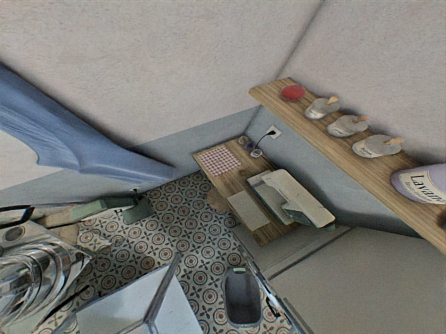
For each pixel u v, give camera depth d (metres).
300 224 0.776
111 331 0.925
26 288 0.707
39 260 0.811
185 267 1.265
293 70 0.494
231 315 1.031
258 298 1.058
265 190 0.787
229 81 0.467
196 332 0.927
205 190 1.583
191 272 1.249
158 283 1.038
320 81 0.444
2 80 0.215
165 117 0.506
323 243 0.613
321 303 0.382
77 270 0.886
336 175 0.593
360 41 0.330
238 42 0.350
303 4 0.327
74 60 0.253
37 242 0.949
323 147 0.381
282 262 0.606
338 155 0.369
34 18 0.194
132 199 1.316
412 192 0.302
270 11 0.312
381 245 0.479
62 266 0.858
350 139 0.392
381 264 0.416
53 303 0.816
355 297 0.362
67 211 1.468
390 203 0.320
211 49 0.338
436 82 0.279
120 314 0.962
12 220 1.011
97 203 0.896
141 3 0.221
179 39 0.290
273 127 0.734
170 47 0.297
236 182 0.881
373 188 0.333
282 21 0.345
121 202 1.123
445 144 0.313
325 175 0.642
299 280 0.482
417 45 0.273
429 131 0.321
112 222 1.425
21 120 0.272
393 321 0.291
